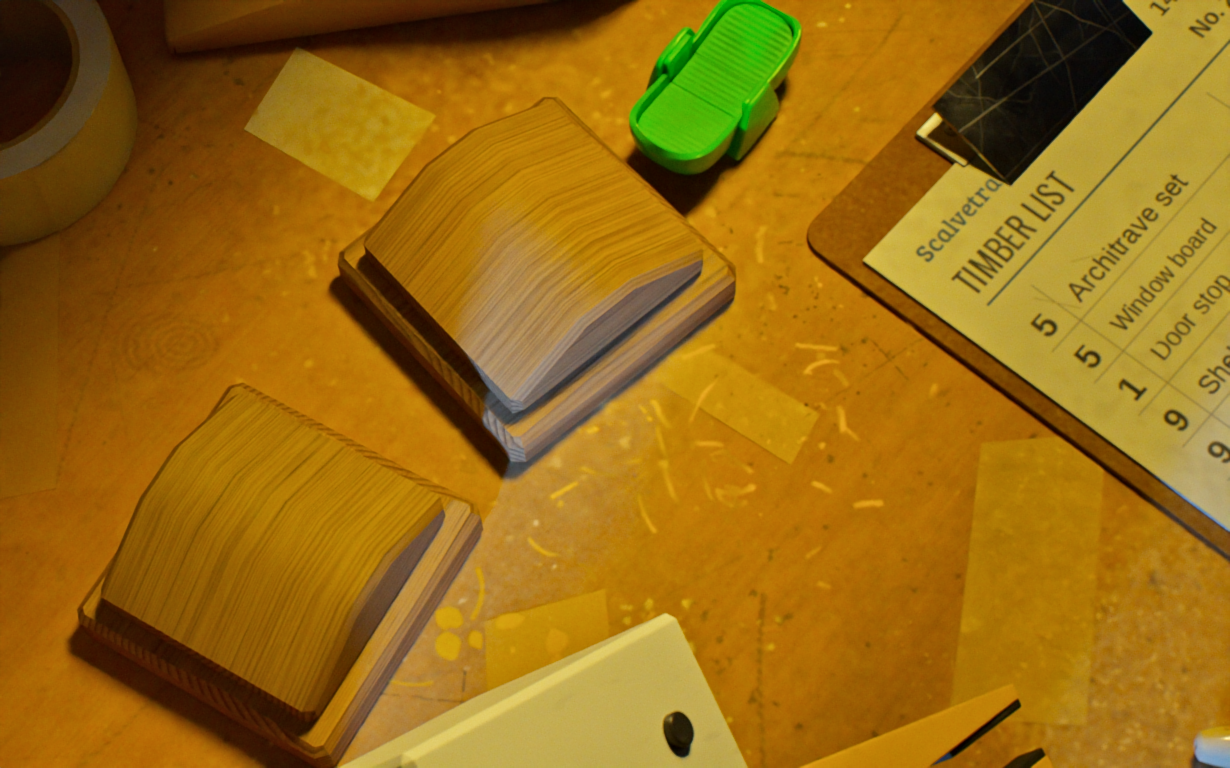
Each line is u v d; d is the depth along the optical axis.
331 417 0.940
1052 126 0.929
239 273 0.979
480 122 0.990
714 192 0.953
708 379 0.915
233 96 1.020
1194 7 0.943
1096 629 0.839
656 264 0.897
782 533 0.880
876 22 0.975
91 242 1.000
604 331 0.898
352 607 0.850
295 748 0.864
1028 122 0.928
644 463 0.904
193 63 1.032
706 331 0.925
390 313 0.937
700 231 0.946
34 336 0.983
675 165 0.934
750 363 0.915
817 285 0.925
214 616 0.870
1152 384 0.873
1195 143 0.915
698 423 0.908
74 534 0.938
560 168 0.925
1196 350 0.875
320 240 0.978
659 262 0.898
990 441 0.880
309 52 1.023
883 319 0.912
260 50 1.029
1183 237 0.898
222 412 0.909
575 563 0.891
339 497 0.878
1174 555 0.845
